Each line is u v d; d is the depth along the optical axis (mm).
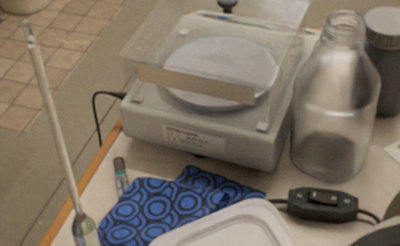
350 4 2324
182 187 618
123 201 618
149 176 652
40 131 1901
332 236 586
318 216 594
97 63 2135
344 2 2336
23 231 1627
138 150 680
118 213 604
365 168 646
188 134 635
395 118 698
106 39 2235
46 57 2175
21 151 1842
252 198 613
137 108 644
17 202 1699
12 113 1968
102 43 2219
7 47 2230
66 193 1715
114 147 685
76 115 1946
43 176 1765
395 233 147
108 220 597
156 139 659
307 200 597
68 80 2075
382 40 639
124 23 2304
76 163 1796
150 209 608
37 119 1941
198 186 634
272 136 604
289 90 652
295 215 603
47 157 1819
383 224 160
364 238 157
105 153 679
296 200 597
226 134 615
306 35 733
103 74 2089
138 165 664
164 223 595
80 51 2192
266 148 607
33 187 1736
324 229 592
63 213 621
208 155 645
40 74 352
